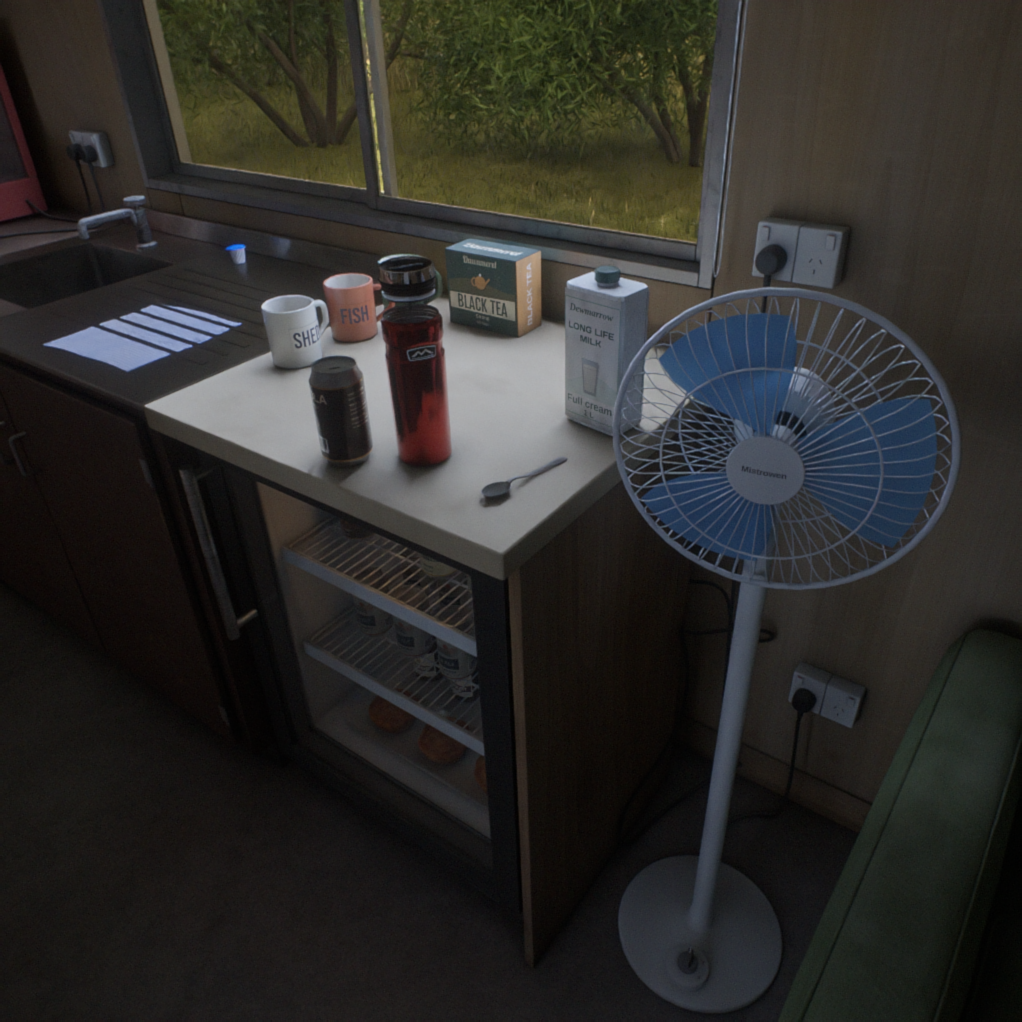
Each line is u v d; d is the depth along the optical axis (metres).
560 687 1.149
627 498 1.135
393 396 1.016
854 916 0.867
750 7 1.071
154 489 1.354
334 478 1.044
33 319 1.575
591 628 1.173
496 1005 1.374
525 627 1.009
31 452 1.610
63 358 1.407
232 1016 1.375
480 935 1.474
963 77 0.972
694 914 1.423
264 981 1.420
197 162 7.626
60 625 2.224
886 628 1.374
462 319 1.465
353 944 1.469
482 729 1.190
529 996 1.384
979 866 0.917
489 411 1.184
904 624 1.351
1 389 1.552
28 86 2.159
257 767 1.803
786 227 1.138
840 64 1.040
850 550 1.347
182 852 1.635
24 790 1.774
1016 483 1.146
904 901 0.870
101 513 1.538
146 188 2.057
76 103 2.065
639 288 1.020
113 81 1.936
